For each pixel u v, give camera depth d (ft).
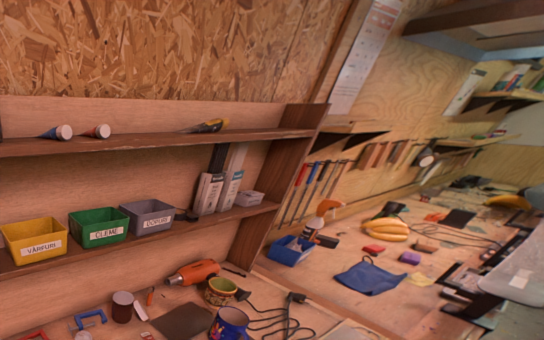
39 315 2.397
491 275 2.243
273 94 2.454
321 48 2.420
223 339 2.178
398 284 3.079
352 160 3.619
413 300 2.848
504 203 5.625
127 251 2.501
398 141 4.125
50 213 1.868
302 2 2.050
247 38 1.989
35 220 1.783
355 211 5.123
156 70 1.784
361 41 2.528
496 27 3.159
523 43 3.740
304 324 2.515
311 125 2.319
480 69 4.391
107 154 1.830
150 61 1.731
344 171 3.723
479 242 4.129
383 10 2.444
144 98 1.853
